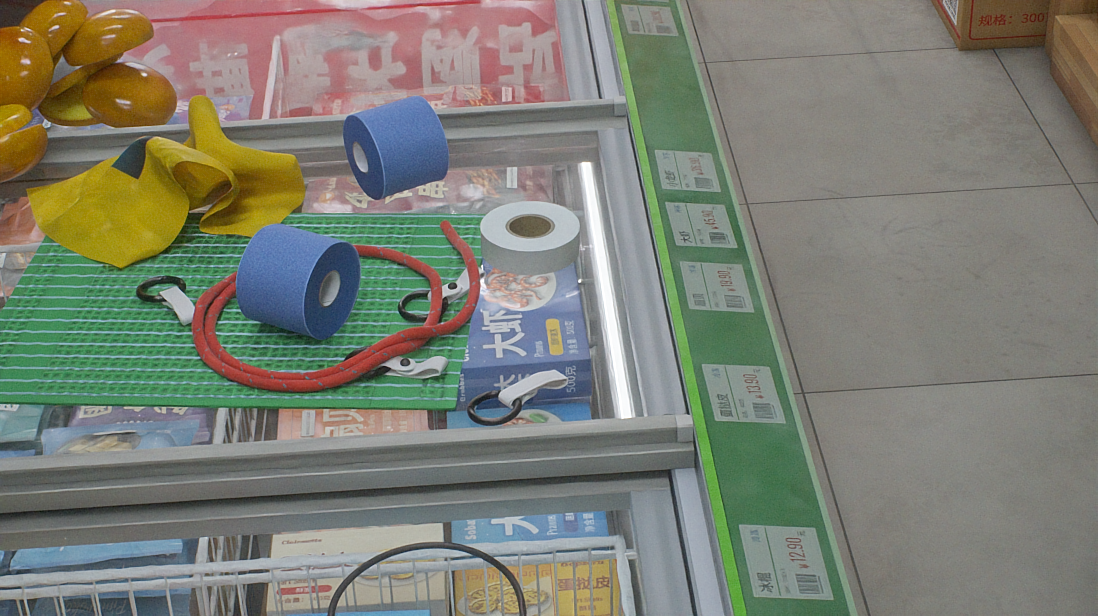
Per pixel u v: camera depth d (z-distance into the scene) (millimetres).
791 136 3702
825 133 3708
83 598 1750
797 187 3532
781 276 3273
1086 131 3675
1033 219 3403
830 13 4179
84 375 1602
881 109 3784
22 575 1508
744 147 3672
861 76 3912
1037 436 2865
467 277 1689
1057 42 3826
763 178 3566
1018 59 3951
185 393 1574
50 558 1695
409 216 1808
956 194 3488
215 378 1591
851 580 2608
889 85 3872
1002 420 2903
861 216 3434
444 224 1773
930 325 3129
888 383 2995
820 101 3824
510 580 1400
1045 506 2726
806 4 4224
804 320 3155
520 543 1518
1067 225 3381
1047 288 3210
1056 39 3831
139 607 1743
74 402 1569
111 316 1678
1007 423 2896
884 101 3813
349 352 1616
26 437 1876
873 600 2572
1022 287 3215
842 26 4119
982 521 2703
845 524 2709
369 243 1768
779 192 3519
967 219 3411
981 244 3337
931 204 3461
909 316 3154
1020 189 3495
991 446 2849
